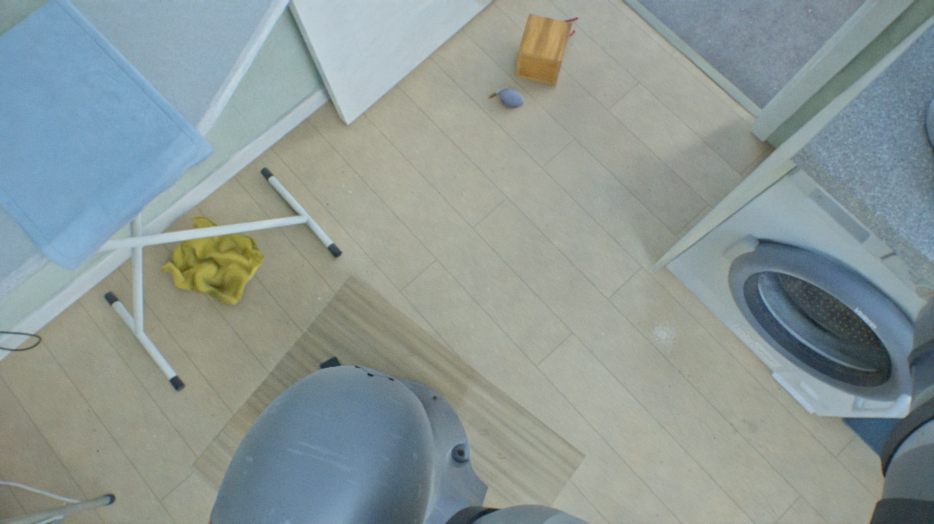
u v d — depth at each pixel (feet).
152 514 5.406
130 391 5.668
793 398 5.573
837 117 3.031
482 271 5.899
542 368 5.668
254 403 2.858
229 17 3.294
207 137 5.510
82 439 5.569
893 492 1.210
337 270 5.921
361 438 1.459
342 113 6.026
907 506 1.142
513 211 6.042
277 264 5.943
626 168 6.136
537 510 1.267
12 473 5.502
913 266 2.961
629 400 5.588
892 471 1.242
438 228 6.010
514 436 2.807
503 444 2.799
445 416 2.683
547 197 6.073
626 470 5.442
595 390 5.614
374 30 5.380
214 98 3.180
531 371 5.663
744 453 5.464
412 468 1.518
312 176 6.160
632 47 6.465
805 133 4.094
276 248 5.983
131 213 3.102
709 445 5.484
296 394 1.546
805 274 3.838
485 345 5.727
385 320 2.944
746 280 4.523
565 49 6.059
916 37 3.322
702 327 5.740
